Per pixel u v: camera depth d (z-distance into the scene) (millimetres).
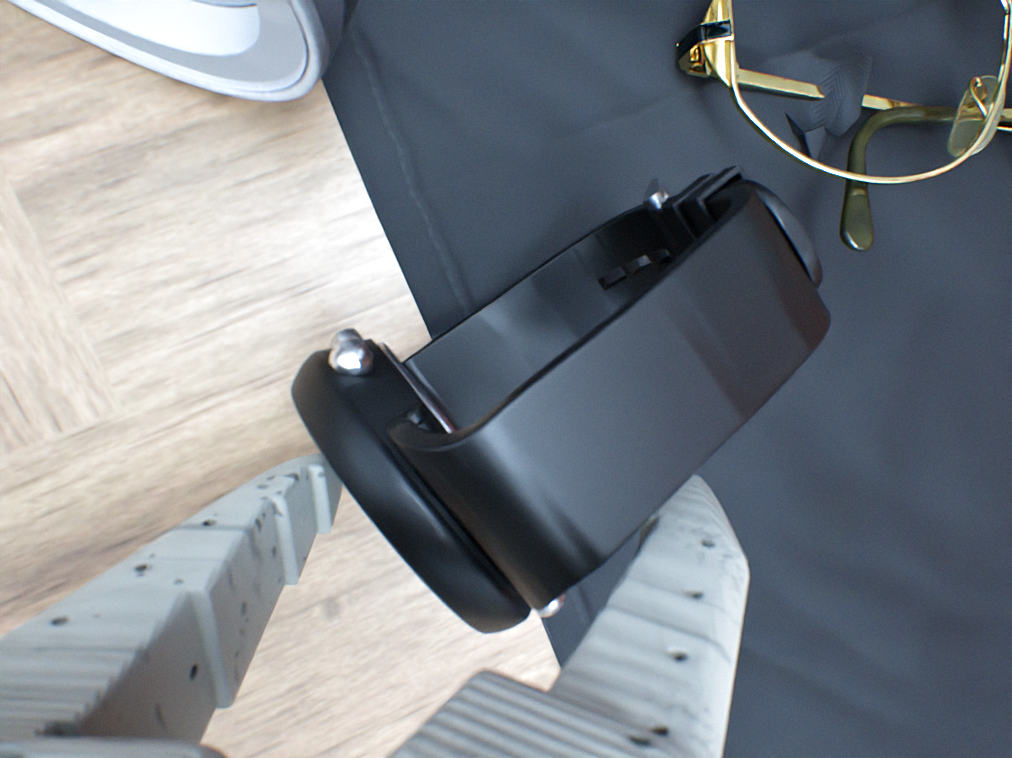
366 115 144
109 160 136
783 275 91
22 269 134
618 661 70
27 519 139
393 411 94
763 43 161
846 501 180
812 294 95
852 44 165
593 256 146
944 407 183
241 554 89
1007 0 159
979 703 196
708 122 160
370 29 142
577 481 82
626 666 69
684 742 61
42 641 72
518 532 82
